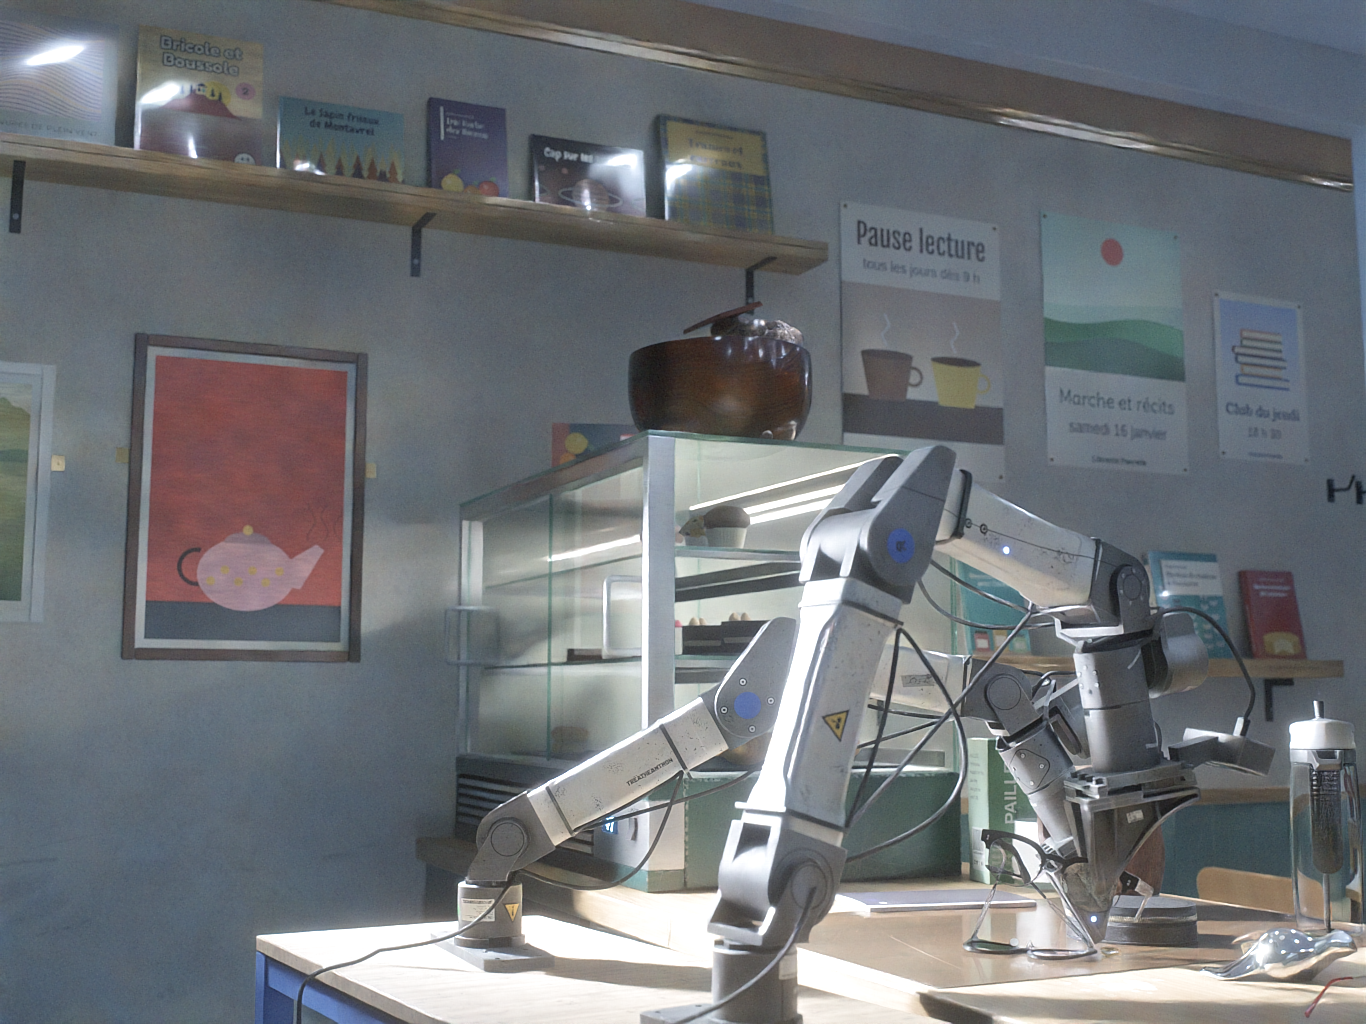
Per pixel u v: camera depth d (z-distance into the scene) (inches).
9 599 104.32
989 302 140.72
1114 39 146.44
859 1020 47.81
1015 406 140.85
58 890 103.94
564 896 85.71
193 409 110.69
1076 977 56.62
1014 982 55.70
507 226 119.03
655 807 60.28
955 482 49.06
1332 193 160.72
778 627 60.30
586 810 60.11
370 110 118.41
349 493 114.70
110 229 109.99
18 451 105.56
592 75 126.95
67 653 105.82
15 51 106.99
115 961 104.92
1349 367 158.96
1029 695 60.63
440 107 119.95
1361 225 218.45
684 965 57.81
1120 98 150.05
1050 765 60.48
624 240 122.68
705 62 130.91
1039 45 142.58
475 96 122.54
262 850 109.73
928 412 136.70
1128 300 147.48
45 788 104.31
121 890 105.59
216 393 111.48
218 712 109.52
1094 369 144.87
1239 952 61.62
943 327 138.34
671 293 127.77
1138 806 52.44
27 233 107.64
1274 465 153.16
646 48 128.74
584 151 125.27
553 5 126.17
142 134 109.77
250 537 111.38
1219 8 149.80
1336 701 153.25
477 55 122.98
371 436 116.20
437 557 117.28
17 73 106.65
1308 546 153.89
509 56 124.11
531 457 121.23
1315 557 154.12
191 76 112.44
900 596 47.48
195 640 109.06
